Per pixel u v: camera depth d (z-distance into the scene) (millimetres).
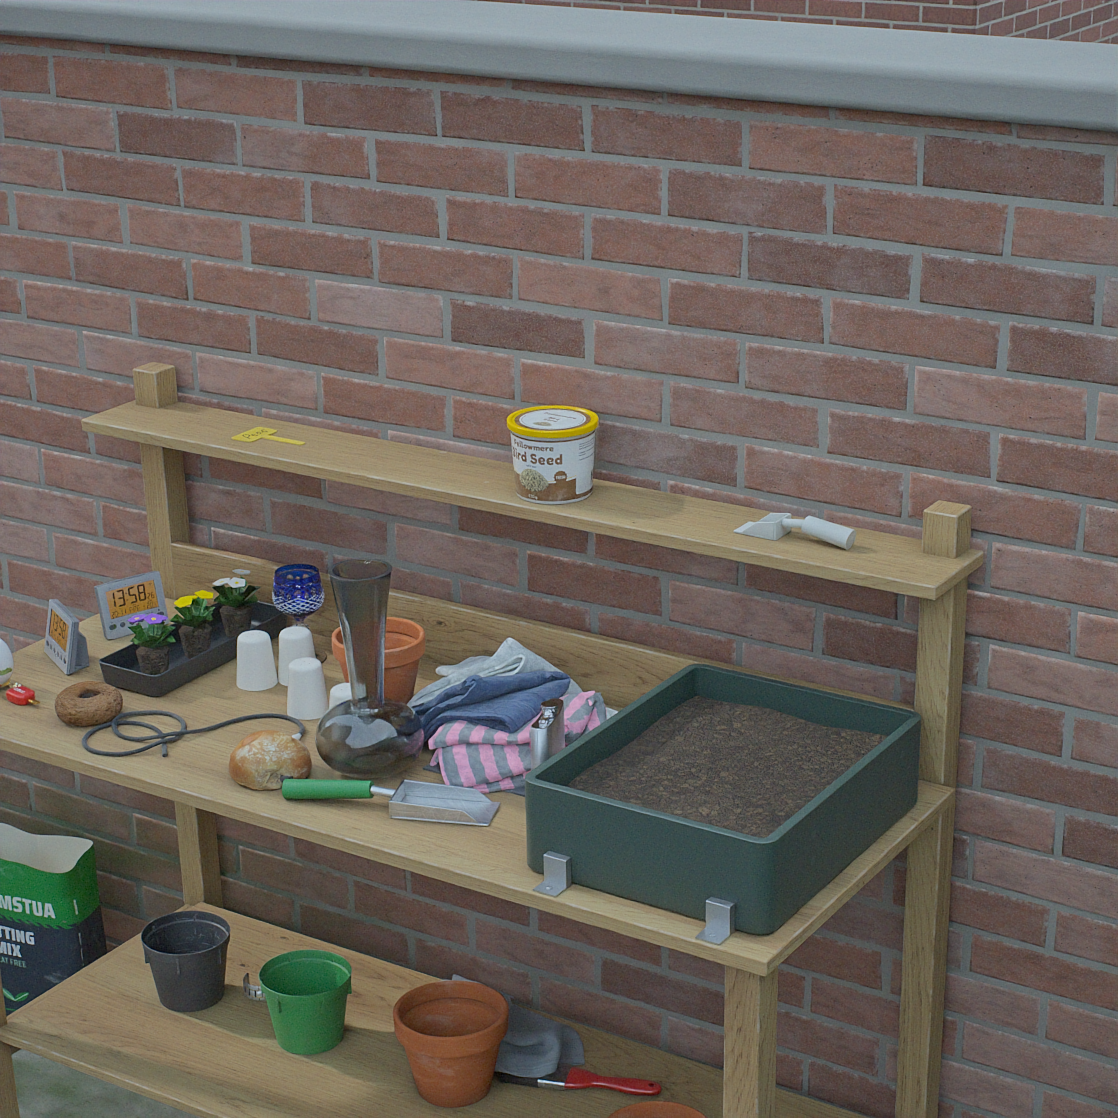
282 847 3707
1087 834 2904
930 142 2689
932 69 2632
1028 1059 3075
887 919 3119
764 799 2699
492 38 2925
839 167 2762
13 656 3339
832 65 2690
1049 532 2784
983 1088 3131
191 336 3418
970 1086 3141
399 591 3301
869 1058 3218
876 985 3166
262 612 3424
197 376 3444
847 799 2668
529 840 2698
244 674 3207
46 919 3763
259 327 3342
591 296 3017
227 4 3232
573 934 3436
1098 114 2539
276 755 2917
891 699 2991
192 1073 3284
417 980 3509
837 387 2869
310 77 3137
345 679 3128
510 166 3016
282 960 3372
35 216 3504
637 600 3152
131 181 3373
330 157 3163
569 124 2942
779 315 2878
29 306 3577
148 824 3859
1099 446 2714
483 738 2931
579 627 3221
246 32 3125
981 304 2726
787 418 2925
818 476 2929
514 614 3276
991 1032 3091
